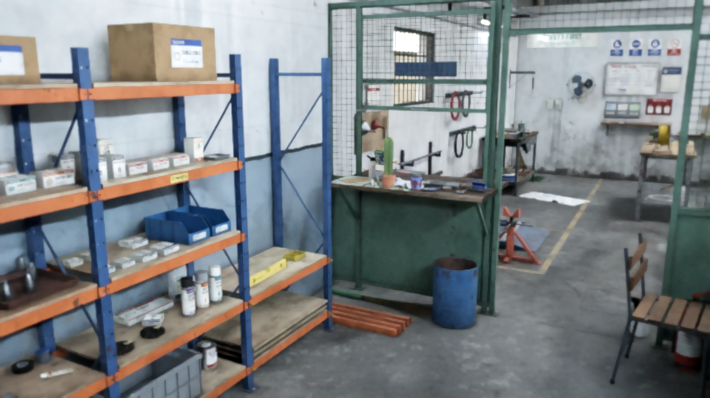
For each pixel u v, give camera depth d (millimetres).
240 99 3064
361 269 4953
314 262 3914
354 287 4998
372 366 3671
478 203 4015
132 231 3112
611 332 4153
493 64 4107
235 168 3090
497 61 4090
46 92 2108
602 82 9889
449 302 4178
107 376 2479
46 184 2276
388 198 4708
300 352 3853
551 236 6575
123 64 2729
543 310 4535
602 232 6740
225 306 3168
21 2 2465
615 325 4268
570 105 10194
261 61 3947
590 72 9948
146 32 2622
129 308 3145
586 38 9876
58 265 2528
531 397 3323
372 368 3646
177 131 3272
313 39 4490
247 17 3773
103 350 2459
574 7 9832
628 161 9927
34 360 2574
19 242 2561
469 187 4291
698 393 3366
